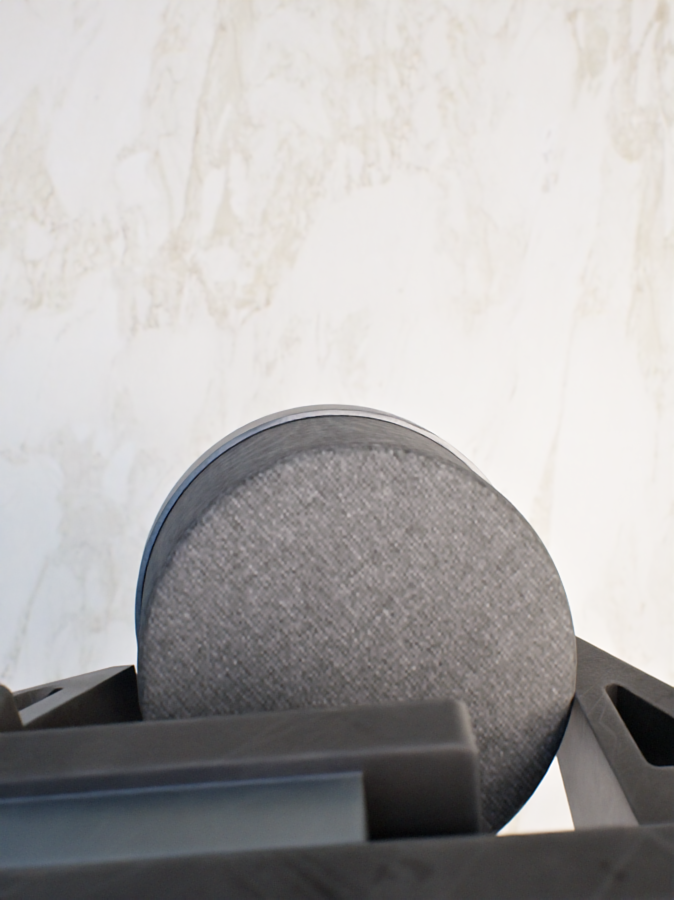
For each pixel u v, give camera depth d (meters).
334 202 0.381
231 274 0.375
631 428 0.380
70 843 0.066
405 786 0.071
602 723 0.103
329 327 0.375
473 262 0.383
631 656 0.369
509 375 0.378
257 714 0.076
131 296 0.371
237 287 0.374
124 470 0.363
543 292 0.383
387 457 0.108
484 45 0.393
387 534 0.107
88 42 0.381
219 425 0.368
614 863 0.056
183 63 0.383
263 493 0.106
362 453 0.107
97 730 0.077
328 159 0.383
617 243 0.388
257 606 0.105
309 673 0.106
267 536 0.106
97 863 0.061
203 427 0.367
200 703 0.105
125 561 0.359
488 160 0.388
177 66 0.383
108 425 0.365
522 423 0.377
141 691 0.105
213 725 0.076
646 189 0.391
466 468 0.111
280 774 0.071
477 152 0.388
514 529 0.109
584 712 0.106
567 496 0.375
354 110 0.386
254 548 0.106
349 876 0.058
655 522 0.376
